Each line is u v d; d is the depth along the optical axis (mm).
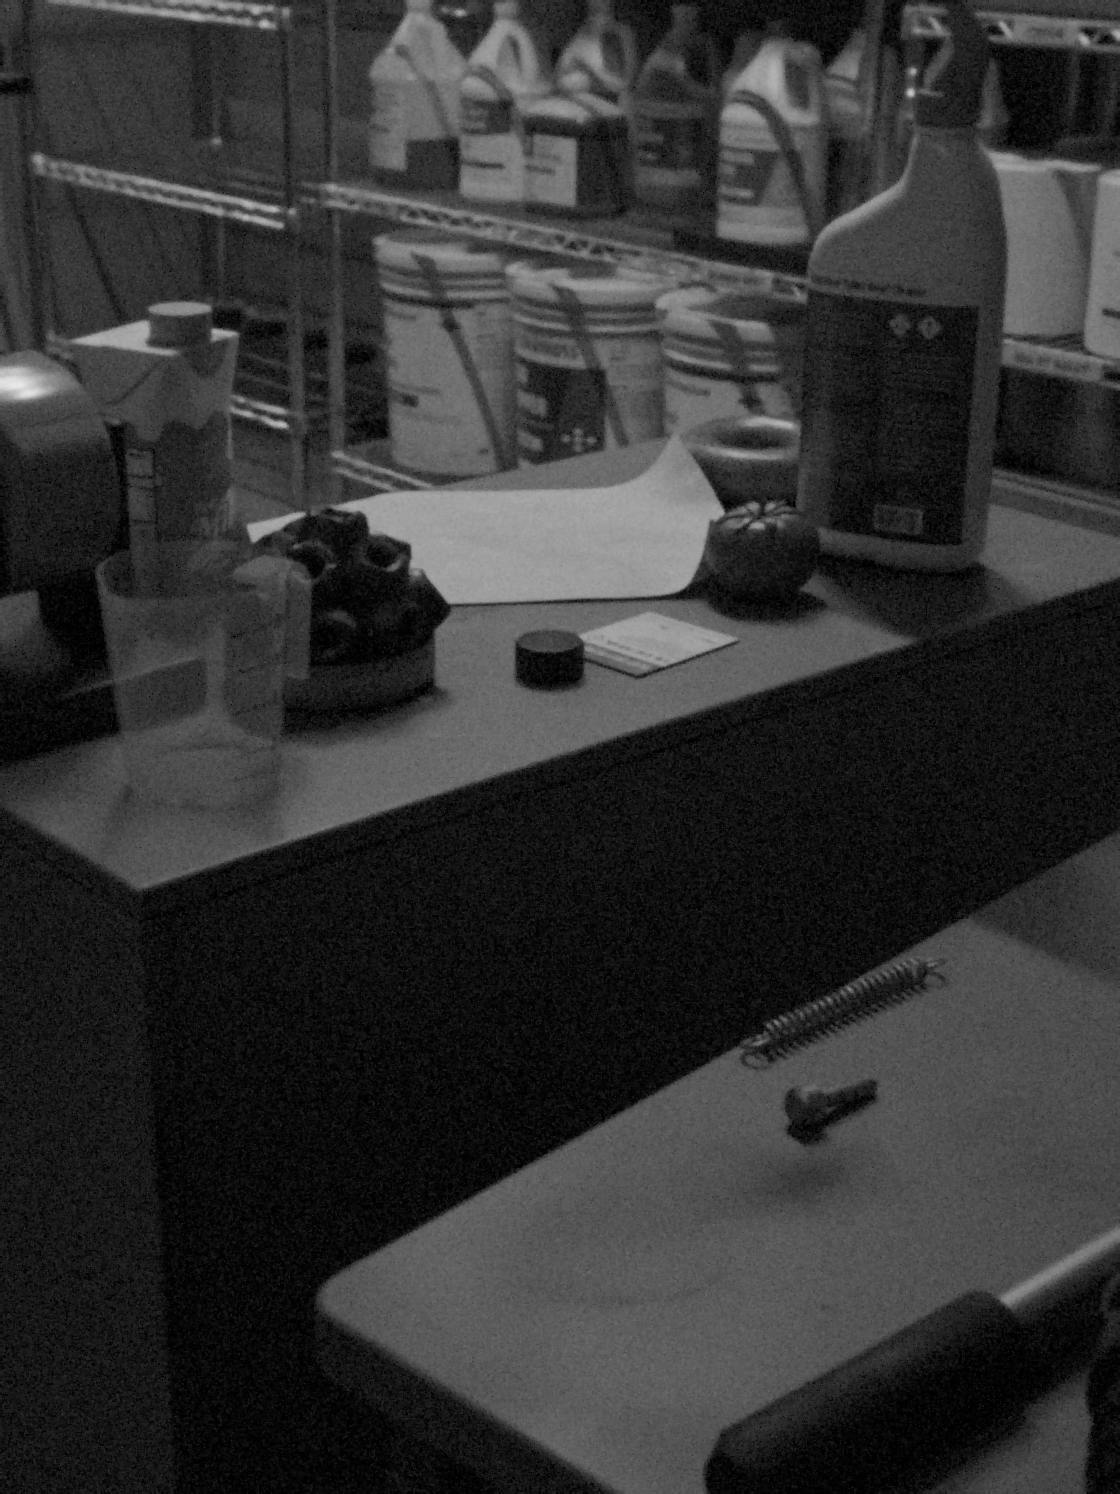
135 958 859
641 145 3622
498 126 3587
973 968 1033
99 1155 925
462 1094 992
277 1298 953
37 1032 942
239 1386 953
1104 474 2918
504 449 3862
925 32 2817
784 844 1090
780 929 1106
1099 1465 666
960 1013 993
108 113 4790
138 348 1082
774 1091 930
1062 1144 895
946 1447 727
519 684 1052
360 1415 1007
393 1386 770
